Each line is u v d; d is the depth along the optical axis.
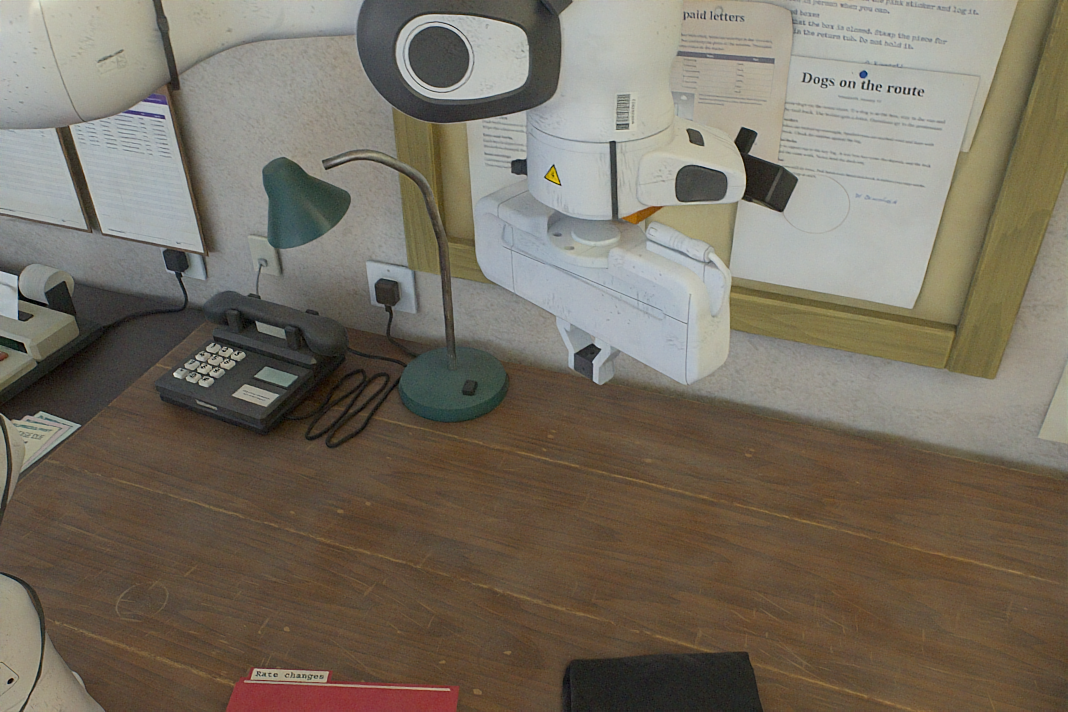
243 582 1.151
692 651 1.064
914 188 1.145
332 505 1.256
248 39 0.606
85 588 1.146
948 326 1.229
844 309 1.264
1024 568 1.157
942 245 1.180
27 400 1.510
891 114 1.107
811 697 1.015
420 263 1.457
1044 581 1.140
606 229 0.612
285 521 1.234
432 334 1.585
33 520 1.240
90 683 1.038
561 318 0.648
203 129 1.513
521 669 1.047
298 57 1.375
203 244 1.623
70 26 0.499
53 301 1.603
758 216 1.236
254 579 1.155
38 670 0.871
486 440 1.360
